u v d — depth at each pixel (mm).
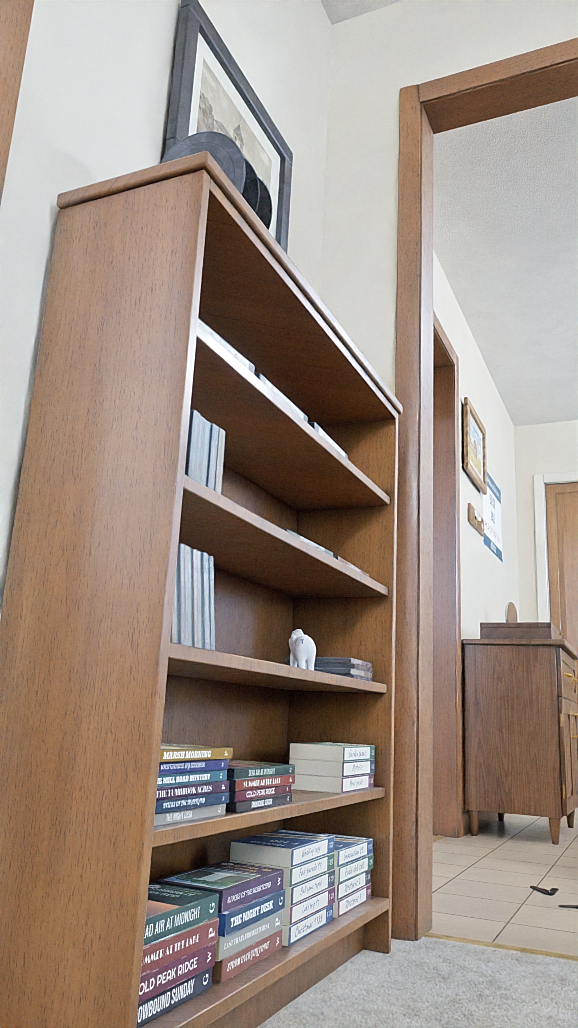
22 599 962
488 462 4336
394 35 2223
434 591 3401
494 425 4603
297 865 1220
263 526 1142
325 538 1772
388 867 1534
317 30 2216
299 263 1982
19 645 945
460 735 3237
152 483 924
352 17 2304
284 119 1952
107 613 903
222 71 1608
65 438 1001
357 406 1719
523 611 5009
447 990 1303
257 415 1254
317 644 1714
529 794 3132
